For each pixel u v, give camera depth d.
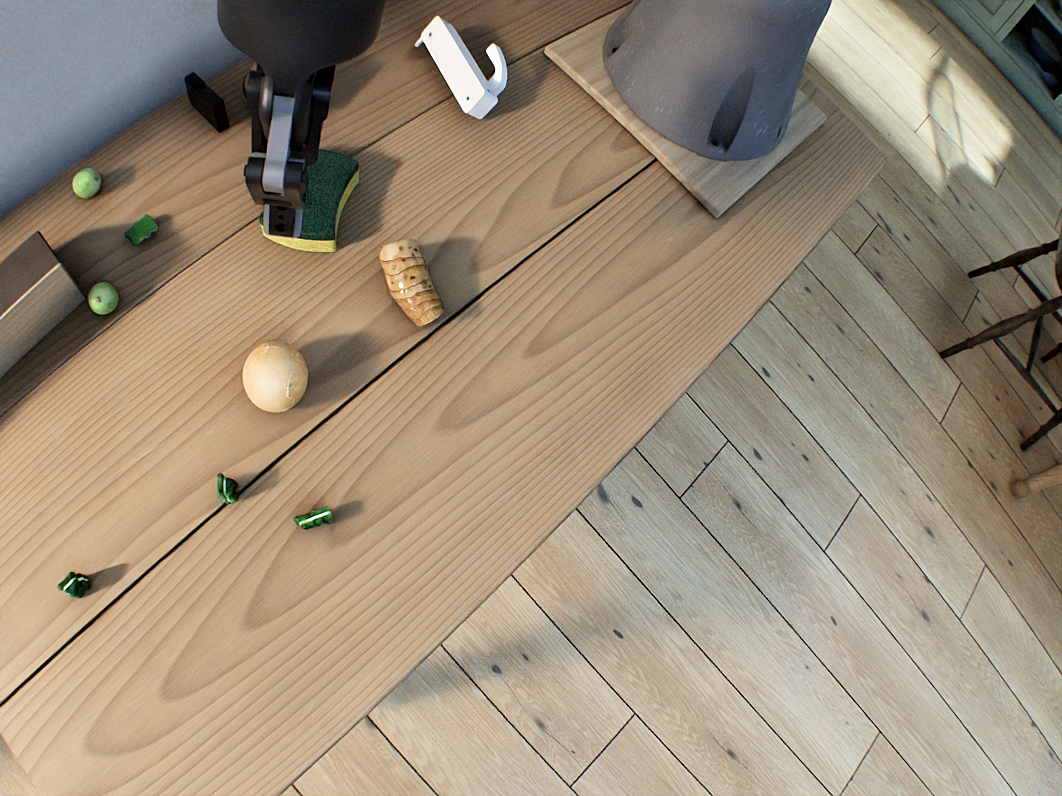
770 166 0.695
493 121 0.653
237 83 0.614
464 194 0.613
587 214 0.633
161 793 0.392
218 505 0.474
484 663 1.200
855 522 1.455
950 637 1.398
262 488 0.485
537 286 0.593
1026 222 2.056
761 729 1.244
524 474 0.530
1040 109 2.388
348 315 0.548
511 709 1.178
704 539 1.369
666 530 1.361
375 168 0.606
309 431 0.509
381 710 1.134
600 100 0.684
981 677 1.375
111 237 0.530
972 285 1.842
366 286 0.561
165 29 0.541
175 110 0.589
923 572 1.446
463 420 0.536
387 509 0.499
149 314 0.514
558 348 0.575
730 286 0.637
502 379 0.555
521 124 0.658
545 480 0.531
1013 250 1.969
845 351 1.624
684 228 0.651
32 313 0.450
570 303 0.593
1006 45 2.376
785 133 0.722
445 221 0.599
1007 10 2.254
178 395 0.496
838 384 1.582
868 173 0.750
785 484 1.453
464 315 0.569
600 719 1.200
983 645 1.407
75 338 0.493
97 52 0.498
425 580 0.486
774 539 1.400
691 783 1.182
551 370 0.566
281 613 0.456
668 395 0.580
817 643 1.333
